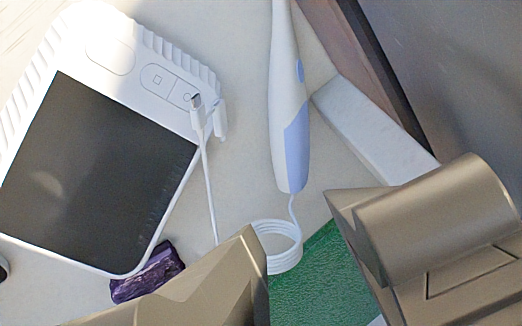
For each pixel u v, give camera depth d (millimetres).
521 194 343
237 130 410
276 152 400
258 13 368
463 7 243
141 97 333
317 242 490
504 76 253
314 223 489
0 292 407
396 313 112
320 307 533
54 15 319
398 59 394
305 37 390
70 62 305
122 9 333
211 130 364
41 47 309
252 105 403
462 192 74
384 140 352
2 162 297
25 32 318
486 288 64
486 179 74
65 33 301
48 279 417
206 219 443
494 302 61
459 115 355
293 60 370
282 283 494
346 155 461
